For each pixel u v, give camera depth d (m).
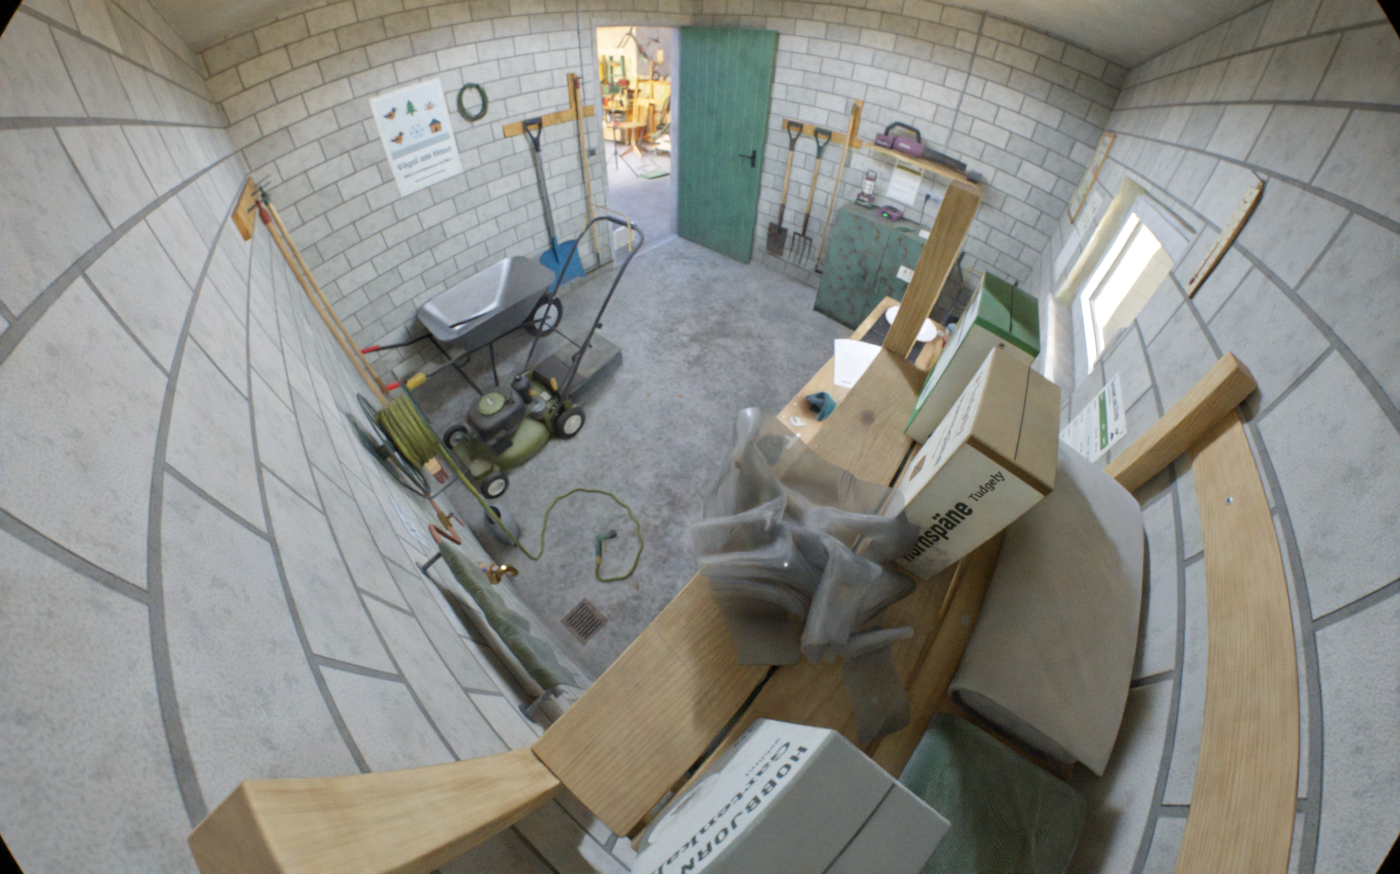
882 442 0.443
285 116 1.010
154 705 0.058
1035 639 0.242
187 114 0.366
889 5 1.548
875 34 1.733
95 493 0.073
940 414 0.400
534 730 0.466
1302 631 0.083
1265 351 0.195
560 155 2.397
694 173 3.260
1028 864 0.143
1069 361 0.991
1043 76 1.301
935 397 0.391
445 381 2.567
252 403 0.330
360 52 1.091
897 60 1.776
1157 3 0.354
